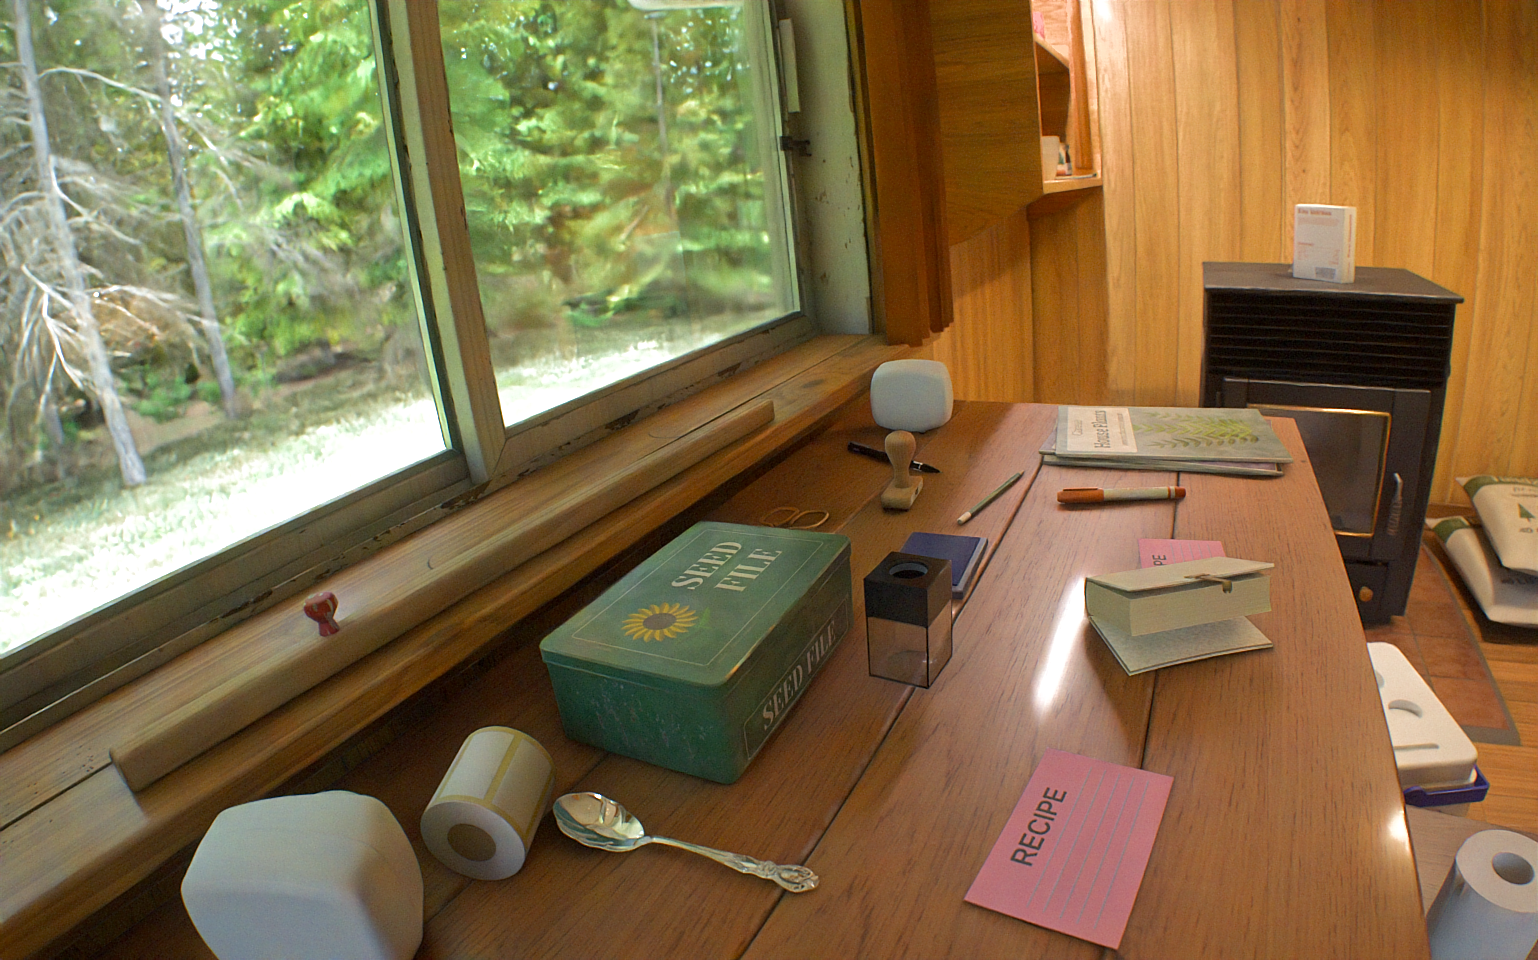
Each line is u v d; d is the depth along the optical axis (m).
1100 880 0.346
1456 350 1.885
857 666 0.558
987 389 2.031
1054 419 1.043
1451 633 1.543
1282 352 1.587
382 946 0.299
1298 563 0.601
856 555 0.727
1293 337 1.552
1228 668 0.489
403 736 0.523
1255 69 1.922
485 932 0.358
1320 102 1.863
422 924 0.341
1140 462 0.846
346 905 0.289
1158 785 0.399
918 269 1.225
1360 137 1.840
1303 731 0.416
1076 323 2.460
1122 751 0.434
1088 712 0.473
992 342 2.050
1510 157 1.631
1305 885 0.315
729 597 0.518
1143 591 0.514
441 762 0.494
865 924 0.347
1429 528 2.050
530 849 0.414
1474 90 1.624
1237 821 0.364
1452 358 1.898
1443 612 1.626
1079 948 0.314
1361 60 1.761
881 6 1.037
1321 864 0.324
